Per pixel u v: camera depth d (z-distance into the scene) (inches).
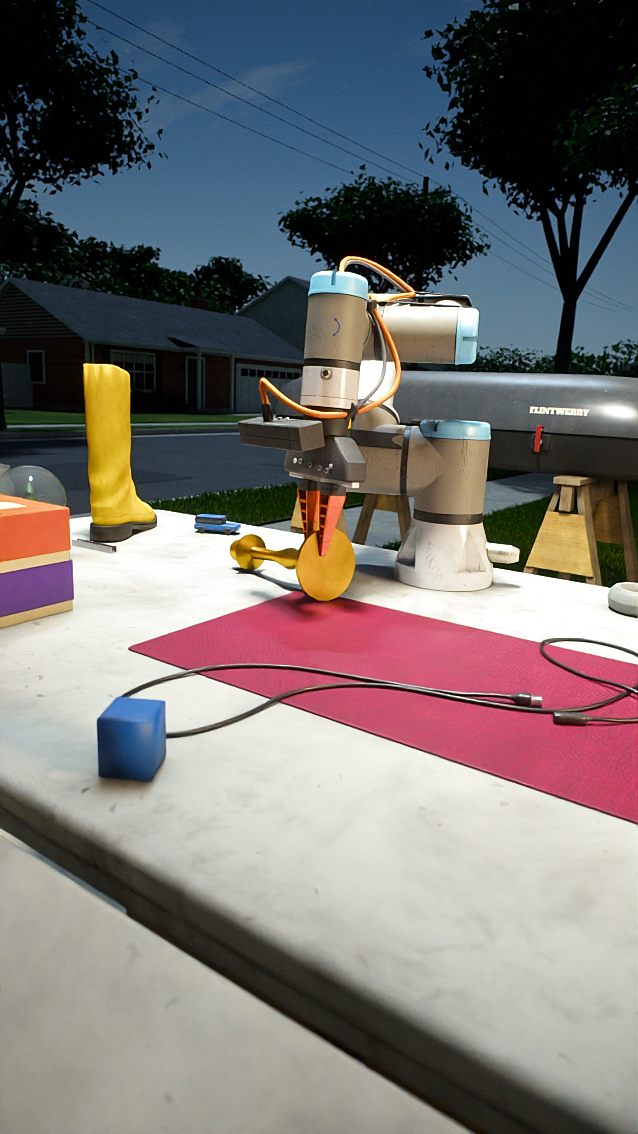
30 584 27.40
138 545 41.87
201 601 31.27
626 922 12.74
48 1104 9.02
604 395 90.70
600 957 11.89
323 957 11.74
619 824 15.78
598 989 11.23
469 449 33.88
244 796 16.29
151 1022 10.31
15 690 21.37
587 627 29.91
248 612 29.78
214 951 13.27
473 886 13.56
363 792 16.67
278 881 13.48
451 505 34.44
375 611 30.68
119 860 14.27
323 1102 9.22
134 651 24.88
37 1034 10.01
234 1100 9.20
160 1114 8.97
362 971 11.43
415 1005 10.84
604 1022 10.61
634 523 229.51
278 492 267.48
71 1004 10.54
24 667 23.14
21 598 27.17
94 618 28.35
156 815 15.41
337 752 18.51
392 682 22.72
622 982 11.38
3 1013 10.32
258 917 12.55
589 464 92.93
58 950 11.56
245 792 16.46
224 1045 9.99
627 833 15.45
